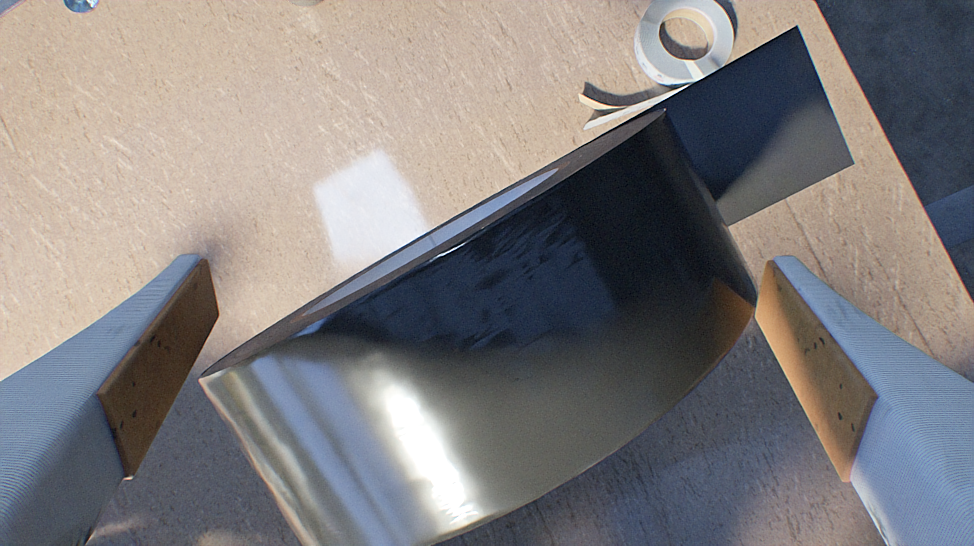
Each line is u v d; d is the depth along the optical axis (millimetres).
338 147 408
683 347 108
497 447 101
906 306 409
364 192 406
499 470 102
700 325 111
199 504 380
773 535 390
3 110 404
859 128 422
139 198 400
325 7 419
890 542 85
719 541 388
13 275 392
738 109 181
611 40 423
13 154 401
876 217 416
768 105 180
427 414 101
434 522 105
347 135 410
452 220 185
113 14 413
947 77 1235
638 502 389
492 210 176
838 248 412
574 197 103
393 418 102
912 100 1227
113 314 103
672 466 393
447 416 101
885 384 89
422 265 98
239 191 403
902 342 97
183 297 111
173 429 385
